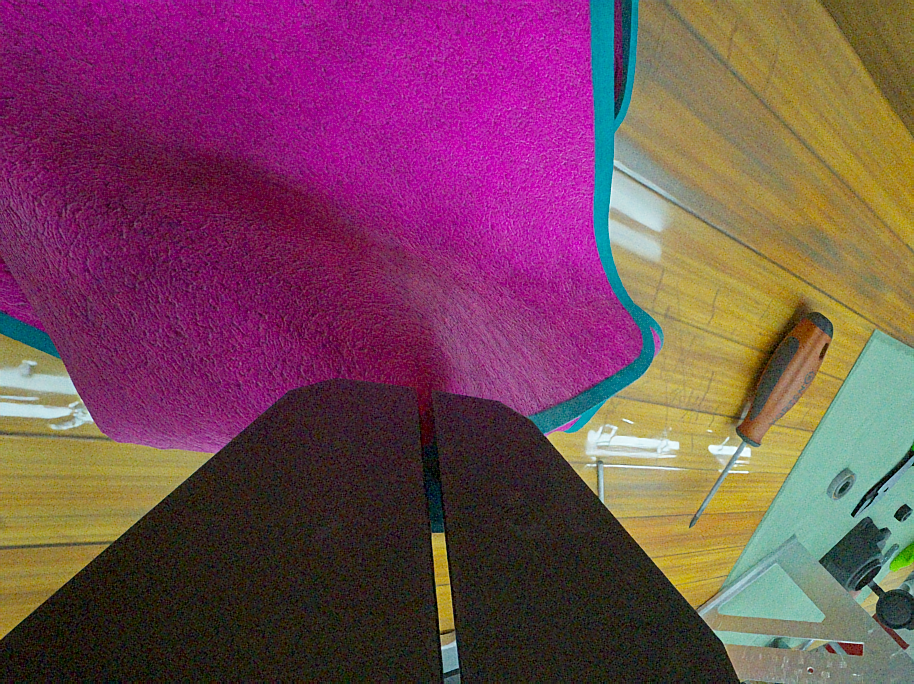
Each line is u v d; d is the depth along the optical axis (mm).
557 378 141
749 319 224
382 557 55
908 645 2792
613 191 152
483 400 80
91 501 129
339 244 87
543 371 136
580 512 74
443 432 72
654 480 265
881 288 266
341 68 97
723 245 189
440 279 115
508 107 116
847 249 230
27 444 115
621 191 153
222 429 85
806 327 231
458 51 104
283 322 76
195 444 90
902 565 740
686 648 66
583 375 151
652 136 148
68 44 74
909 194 229
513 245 138
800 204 197
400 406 71
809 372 241
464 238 128
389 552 56
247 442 57
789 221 199
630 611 65
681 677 62
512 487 71
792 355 235
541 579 62
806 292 234
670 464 264
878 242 239
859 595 791
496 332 124
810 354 235
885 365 325
